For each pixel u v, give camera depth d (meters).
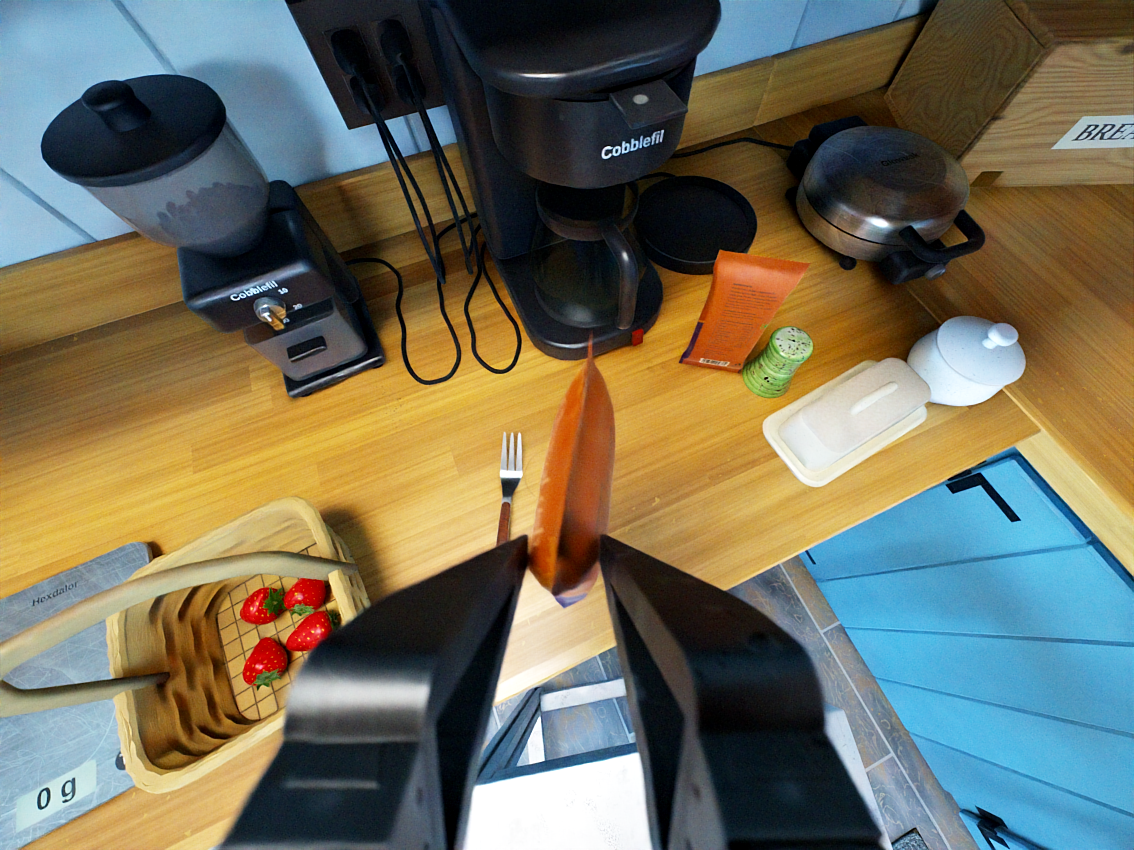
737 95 0.689
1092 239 0.642
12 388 0.550
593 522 0.135
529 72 0.263
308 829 0.050
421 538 0.468
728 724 0.062
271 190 0.452
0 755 0.377
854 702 1.169
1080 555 0.551
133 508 0.484
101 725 0.385
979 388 0.469
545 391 0.542
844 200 0.558
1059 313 0.586
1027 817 0.794
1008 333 0.445
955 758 0.918
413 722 0.060
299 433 0.521
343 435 0.519
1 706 0.259
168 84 0.347
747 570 0.452
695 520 0.474
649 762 0.086
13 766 0.373
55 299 0.538
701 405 0.533
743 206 0.651
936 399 0.504
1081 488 0.502
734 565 0.455
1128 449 0.505
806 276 0.617
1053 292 0.601
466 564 0.105
